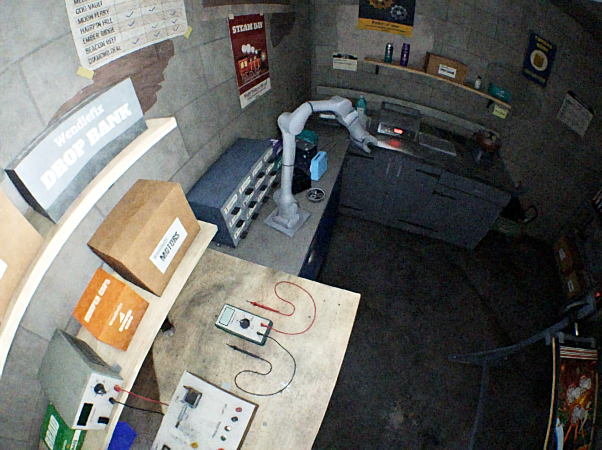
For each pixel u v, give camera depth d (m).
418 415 1.199
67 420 0.228
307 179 1.165
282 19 1.010
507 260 1.860
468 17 0.843
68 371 0.296
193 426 0.509
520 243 1.974
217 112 0.883
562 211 1.534
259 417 0.591
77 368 0.305
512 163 1.570
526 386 1.114
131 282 0.559
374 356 1.491
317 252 1.473
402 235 2.093
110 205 0.543
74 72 0.276
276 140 1.286
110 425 0.332
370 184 1.788
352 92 1.739
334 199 1.618
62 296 0.416
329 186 1.224
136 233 0.442
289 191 0.948
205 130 0.856
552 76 0.761
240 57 0.856
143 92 0.510
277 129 1.505
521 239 2.006
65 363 0.305
